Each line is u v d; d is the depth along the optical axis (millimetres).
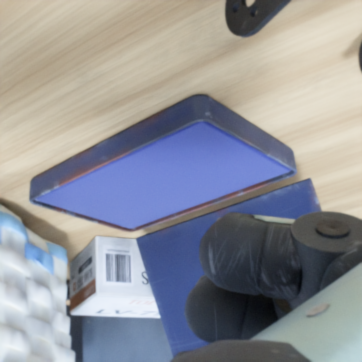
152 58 190
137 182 256
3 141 236
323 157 271
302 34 181
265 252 91
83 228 345
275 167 251
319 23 176
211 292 106
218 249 94
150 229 354
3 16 163
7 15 163
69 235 356
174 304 312
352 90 215
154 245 316
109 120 226
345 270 83
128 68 194
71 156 254
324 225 92
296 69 200
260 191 307
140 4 164
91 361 580
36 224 334
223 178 258
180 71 198
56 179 254
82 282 374
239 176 257
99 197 270
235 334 104
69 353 301
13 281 271
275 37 182
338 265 84
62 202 273
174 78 202
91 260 360
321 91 215
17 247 285
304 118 234
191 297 109
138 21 171
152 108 220
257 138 232
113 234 359
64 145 244
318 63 197
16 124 224
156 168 244
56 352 288
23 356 256
